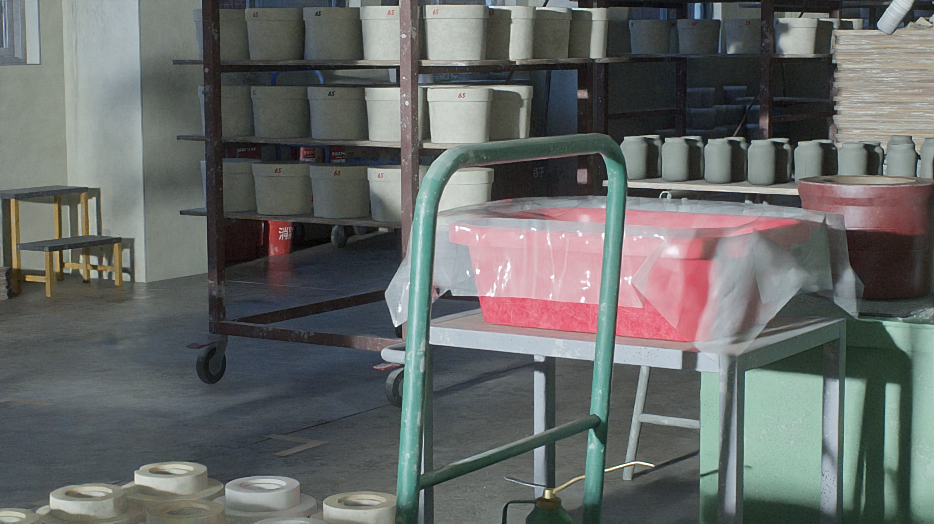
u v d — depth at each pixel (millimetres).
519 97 5682
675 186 4453
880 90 5819
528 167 11356
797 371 3343
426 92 5635
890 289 3469
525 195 11346
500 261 3028
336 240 9819
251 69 6004
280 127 5842
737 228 3179
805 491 3359
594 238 2889
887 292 3469
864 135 5864
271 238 9522
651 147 4619
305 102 5873
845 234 3471
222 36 5931
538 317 3021
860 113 5866
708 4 14569
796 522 3375
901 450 3251
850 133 5893
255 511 2881
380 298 6678
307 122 5897
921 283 3500
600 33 6093
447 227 5485
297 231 9993
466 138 5476
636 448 4602
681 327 2881
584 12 6052
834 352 3118
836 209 3476
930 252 3520
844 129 5903
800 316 3155
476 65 5409
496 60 5497
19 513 2764
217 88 5857
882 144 5833
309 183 5916
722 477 2798
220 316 5936
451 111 5463
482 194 5520
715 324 2890
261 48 5825
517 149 2325
